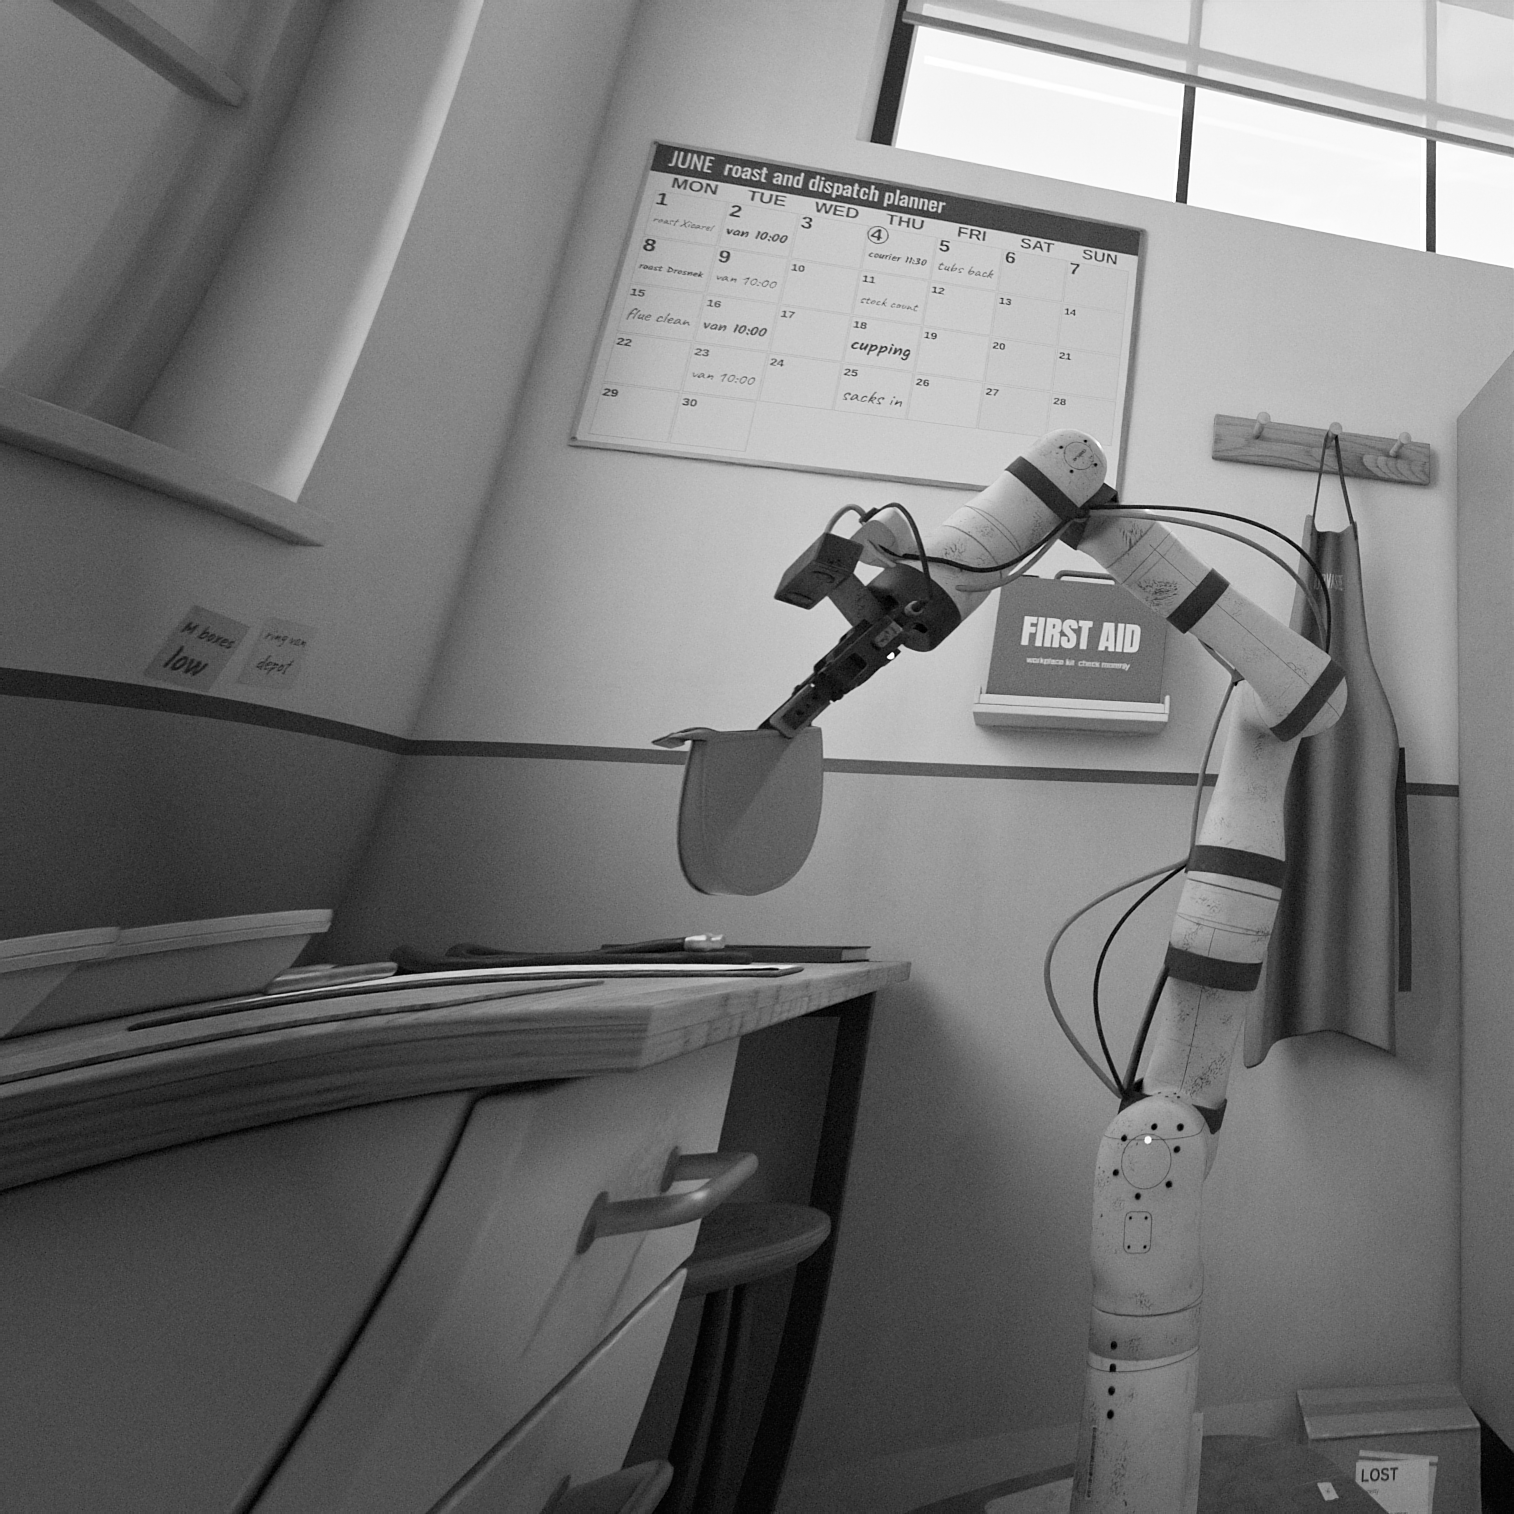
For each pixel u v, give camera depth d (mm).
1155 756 2014
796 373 2035
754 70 2202
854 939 1792
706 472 1946
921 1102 1750
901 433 2056
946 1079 1769
